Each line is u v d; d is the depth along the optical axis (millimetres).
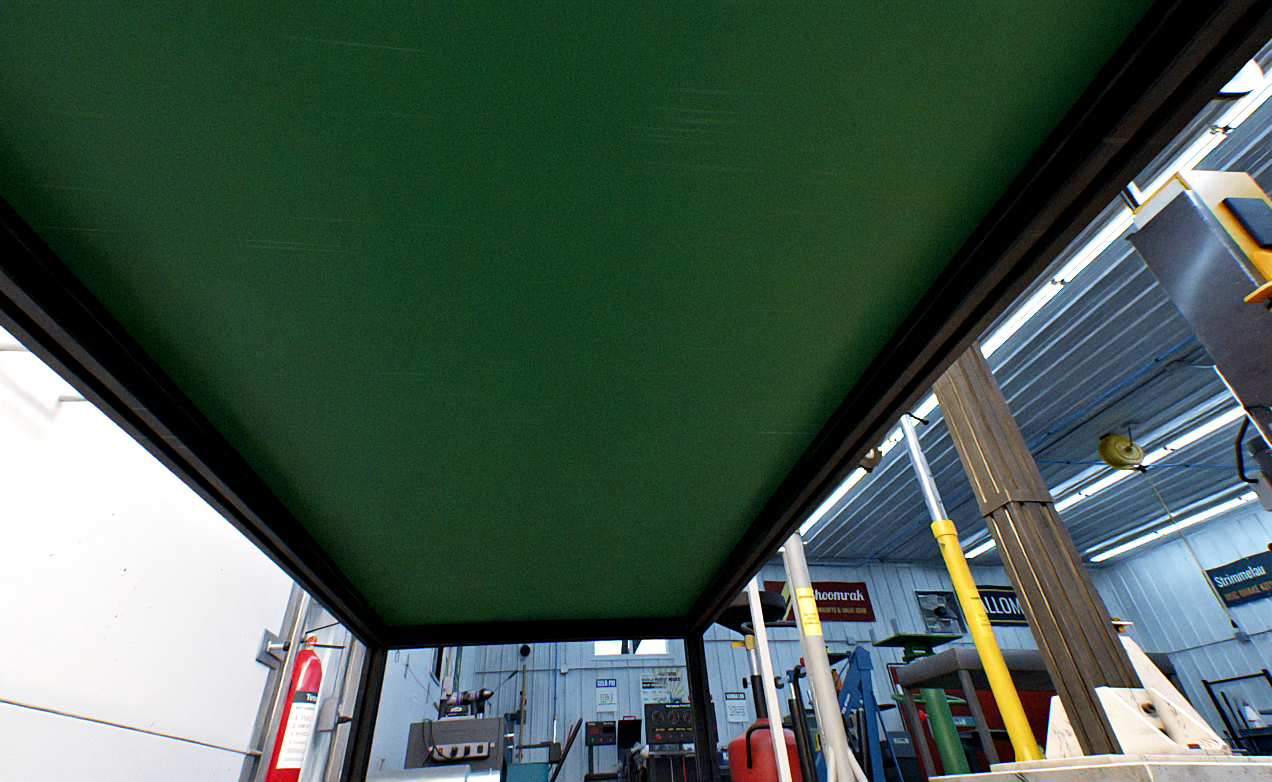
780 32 344
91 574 1195
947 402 1037
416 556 1005
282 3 324
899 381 566
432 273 480
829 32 346
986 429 978
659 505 882
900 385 572
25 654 1063
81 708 1195
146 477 1332
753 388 636
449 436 691
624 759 8111
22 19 330
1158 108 364
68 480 1128
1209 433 7113
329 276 479
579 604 1294
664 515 914
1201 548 9614
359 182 410
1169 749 697
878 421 637
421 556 1006
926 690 3292
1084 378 6097
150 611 1371
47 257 447
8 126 376
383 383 600
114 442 1235
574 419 672
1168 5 338
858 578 10485
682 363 593
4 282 423
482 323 531
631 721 8719
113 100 364
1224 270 2713
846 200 440
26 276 431
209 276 476
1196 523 9371
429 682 4930
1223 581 9305
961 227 467
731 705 9199
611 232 452
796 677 2678
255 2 324
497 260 471
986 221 457
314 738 2648
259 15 329
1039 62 369
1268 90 3637
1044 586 847
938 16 343
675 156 402
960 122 396
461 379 600
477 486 802
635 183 418
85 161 395
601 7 329
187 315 511
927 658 2524
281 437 675
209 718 1640
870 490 8147
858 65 362
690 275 493
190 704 1549
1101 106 378
